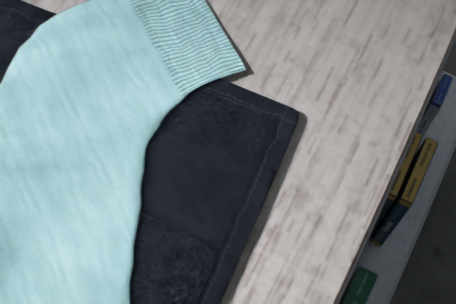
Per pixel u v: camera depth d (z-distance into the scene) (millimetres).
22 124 366
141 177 360
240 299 348
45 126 366
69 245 346
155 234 352
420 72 393
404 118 383
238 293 349
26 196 353
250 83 386
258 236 359
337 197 367
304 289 351
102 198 355
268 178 364
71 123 367
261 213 363
